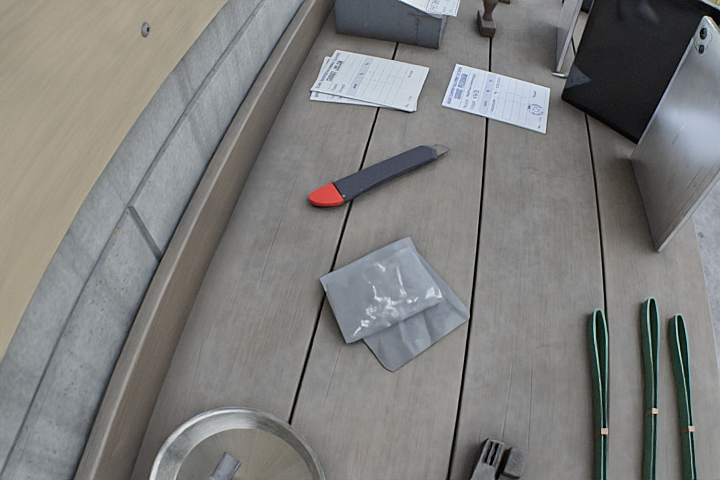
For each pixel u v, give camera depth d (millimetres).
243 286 499
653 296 494
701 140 433
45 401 292
